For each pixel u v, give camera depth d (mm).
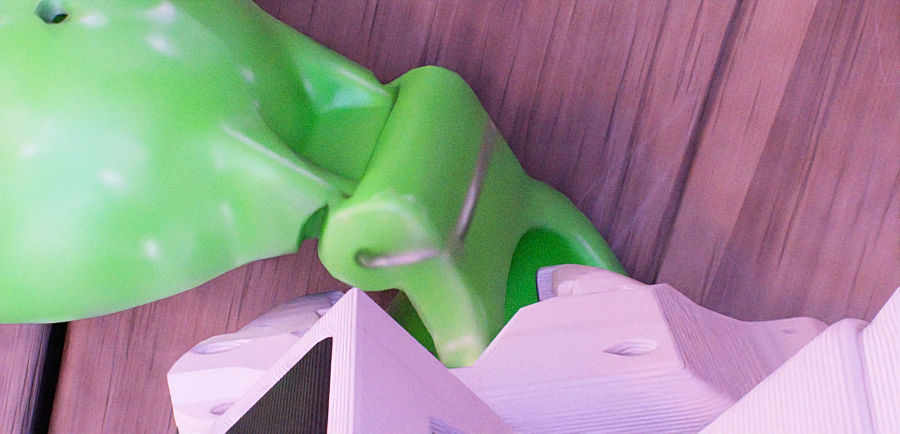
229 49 266
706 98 310
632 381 190
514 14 307
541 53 308
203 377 204
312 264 321
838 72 307
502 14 307
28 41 257
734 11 305
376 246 263
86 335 327
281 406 171
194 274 262
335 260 266
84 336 327
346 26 308
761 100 309
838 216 315
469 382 193
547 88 310
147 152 256
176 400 205
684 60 308
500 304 273
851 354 121
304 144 275
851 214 315
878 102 309
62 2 261
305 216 263
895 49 306
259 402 178
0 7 260
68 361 330
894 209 314
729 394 193
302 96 278
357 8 307
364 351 168
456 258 264
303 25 309
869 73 307
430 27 308
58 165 253
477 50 309
